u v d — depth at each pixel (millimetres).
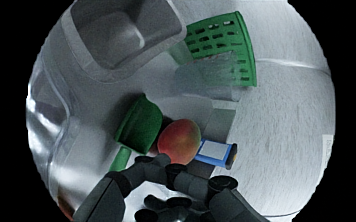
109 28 131
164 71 256
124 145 148
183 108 321
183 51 301
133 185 53
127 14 143
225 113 435
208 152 277
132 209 190
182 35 147
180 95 307
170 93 278
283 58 463
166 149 208
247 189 225
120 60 168
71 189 83
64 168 85
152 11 133
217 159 250
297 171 150
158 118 218
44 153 50
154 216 50
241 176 265
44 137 58
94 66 67
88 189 116
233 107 476
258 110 394
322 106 157
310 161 124
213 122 433
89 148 136
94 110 144
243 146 333
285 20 222
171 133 219
